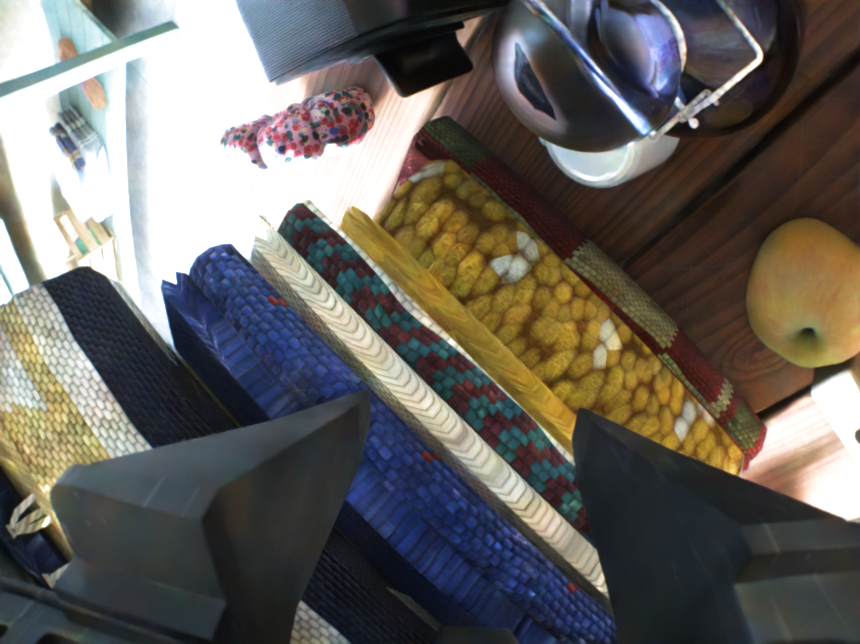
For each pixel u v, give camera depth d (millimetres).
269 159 310
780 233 196
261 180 327
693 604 70
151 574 68
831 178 196
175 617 63
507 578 166
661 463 92
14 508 132
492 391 190
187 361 197
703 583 69
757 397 293
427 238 243
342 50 193
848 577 58
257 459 80
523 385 231
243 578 75
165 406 152
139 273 2730
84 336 146
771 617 53
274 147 303
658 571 84
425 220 242
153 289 2704
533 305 234
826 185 199
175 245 2139
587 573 178
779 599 56
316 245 192
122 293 180
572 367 235
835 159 189
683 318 301
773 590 58
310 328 180
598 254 298
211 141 1498
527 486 185
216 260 175
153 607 64
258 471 77
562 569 182
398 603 166
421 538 165
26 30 1372
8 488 134
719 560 66
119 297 172
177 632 62
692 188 252
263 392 166
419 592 178
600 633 165
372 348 187
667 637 76
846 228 203
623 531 100
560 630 165
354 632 144
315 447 100
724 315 281
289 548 92
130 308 176
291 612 96
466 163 300
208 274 173
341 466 117
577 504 183
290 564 94
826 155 192
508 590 167
